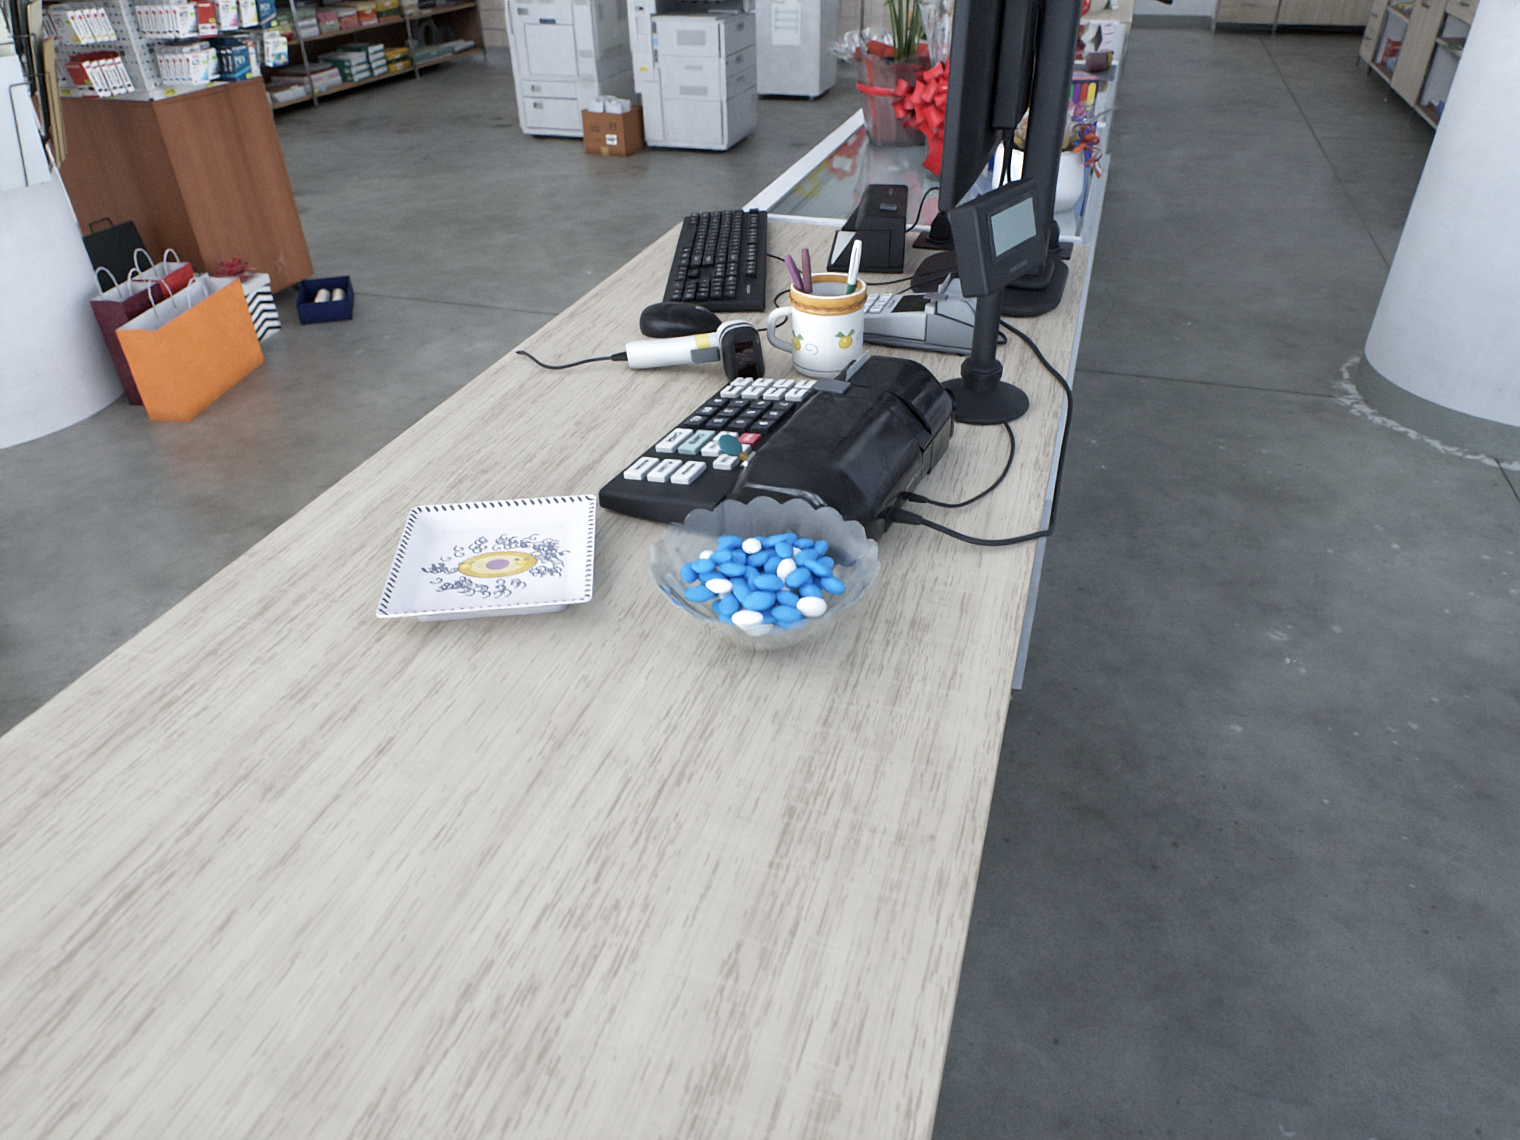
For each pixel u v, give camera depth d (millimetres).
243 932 602
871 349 1312
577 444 1107
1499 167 2754
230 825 670
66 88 3588
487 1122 508
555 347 1334
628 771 705
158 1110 516
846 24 8612
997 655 802
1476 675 2211
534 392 1220
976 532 950
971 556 917
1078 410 3307
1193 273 4383
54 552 2703
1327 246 4658
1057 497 1088
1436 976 1620
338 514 994
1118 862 1813
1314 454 3040
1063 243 1644
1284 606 2425
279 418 3350
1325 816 1893
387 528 971
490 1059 535
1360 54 8413
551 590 863
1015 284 1436
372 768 711
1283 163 5933
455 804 682
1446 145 2933
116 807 685
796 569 796
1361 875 1782
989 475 1037
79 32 3280
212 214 3829
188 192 3713
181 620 856
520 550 914
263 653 818
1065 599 2462
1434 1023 1555
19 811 683
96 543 2736
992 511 980
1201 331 3844
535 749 724
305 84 7755
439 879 632
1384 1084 1479
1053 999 1597
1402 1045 1527
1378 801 1921
